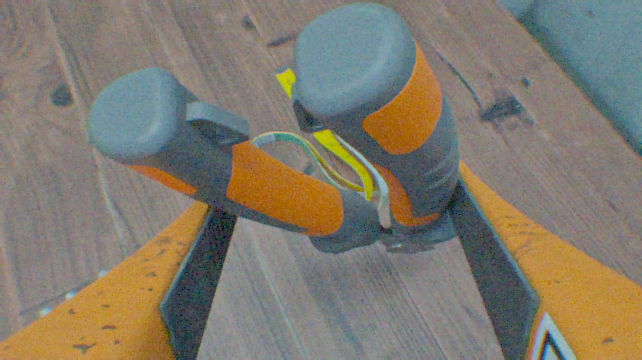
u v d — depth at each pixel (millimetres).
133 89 83
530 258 94
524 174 282
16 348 77
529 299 86
